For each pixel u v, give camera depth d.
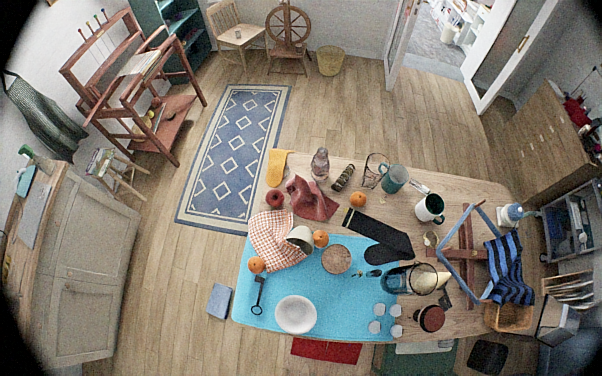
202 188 1.622
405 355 0.802
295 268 0.717
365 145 1.817
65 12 0.608
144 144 1.596
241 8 1.842
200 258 1.406
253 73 2.197
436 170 1.737
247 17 1.949
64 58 0.770
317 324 0.639
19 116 0.535
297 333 0.591
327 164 0.775
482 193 0.844
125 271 1.287
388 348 0.822
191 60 2.244
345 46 2.281
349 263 0.698
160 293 1.273
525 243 1.447
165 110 1.757
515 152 1.755
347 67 2.259
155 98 1.736
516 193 1.660
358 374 0.771
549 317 0.682
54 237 0.651
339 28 2.076
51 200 0.619
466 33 2.505
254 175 1.677
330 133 1.860
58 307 0.590
